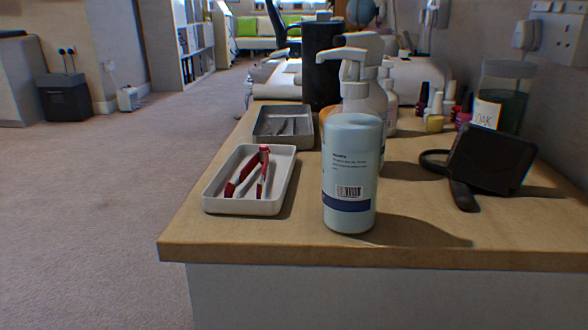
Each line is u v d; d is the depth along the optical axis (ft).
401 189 1.748
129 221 6.387
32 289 4.899
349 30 10.451
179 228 1.464
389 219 1.512
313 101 2.837
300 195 1.702
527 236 1.397
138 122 11.556
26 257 5.511
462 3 3.438
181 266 5.298
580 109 1.842
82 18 11.318
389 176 1.876
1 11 11.354
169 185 7.615
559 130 2.004
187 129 10.895
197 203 1.642
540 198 1.659
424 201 1.643
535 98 2.234
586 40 1.701
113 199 7.097
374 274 1.398
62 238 5.945
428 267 1.373
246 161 2.039
